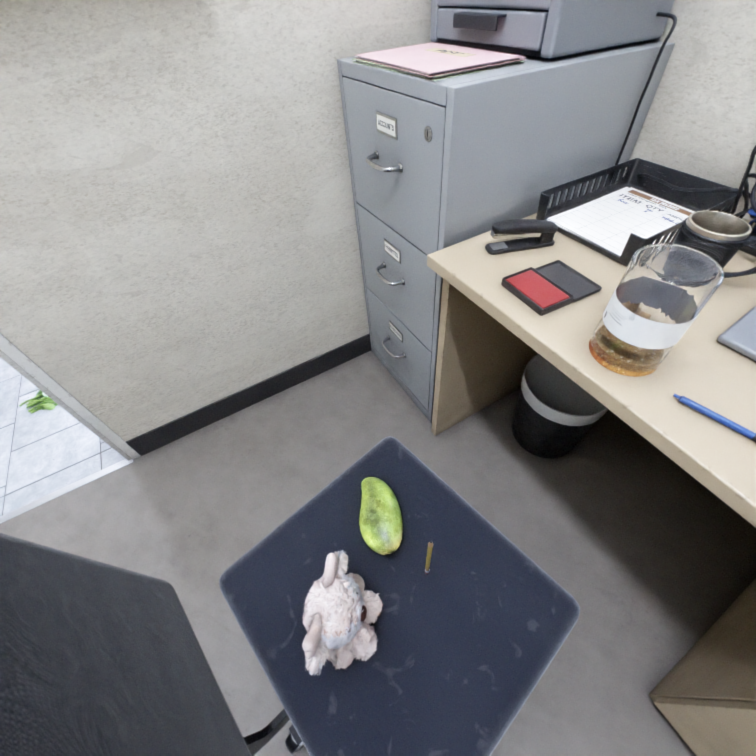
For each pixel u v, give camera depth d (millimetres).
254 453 1321
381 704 494
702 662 778
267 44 788
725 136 772
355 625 461
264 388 1444
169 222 913
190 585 1043
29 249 802
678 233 642
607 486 1159
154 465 1313
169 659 367
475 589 579
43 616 271
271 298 1207
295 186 1016
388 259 1083
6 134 674
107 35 661
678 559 1008
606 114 806
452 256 762
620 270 696
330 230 1159
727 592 947
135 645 337
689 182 821
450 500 677
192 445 1360
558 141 784
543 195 790
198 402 1327
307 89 881
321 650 431
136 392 1170
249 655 926
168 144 812
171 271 991
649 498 1125
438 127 663
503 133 698
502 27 729
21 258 804
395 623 556
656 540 1044
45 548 325
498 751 783
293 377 1489
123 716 270
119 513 1200
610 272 693
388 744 467
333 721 485
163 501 1219
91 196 800
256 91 833
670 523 1072
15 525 1191
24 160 709
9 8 584
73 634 283
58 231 809
